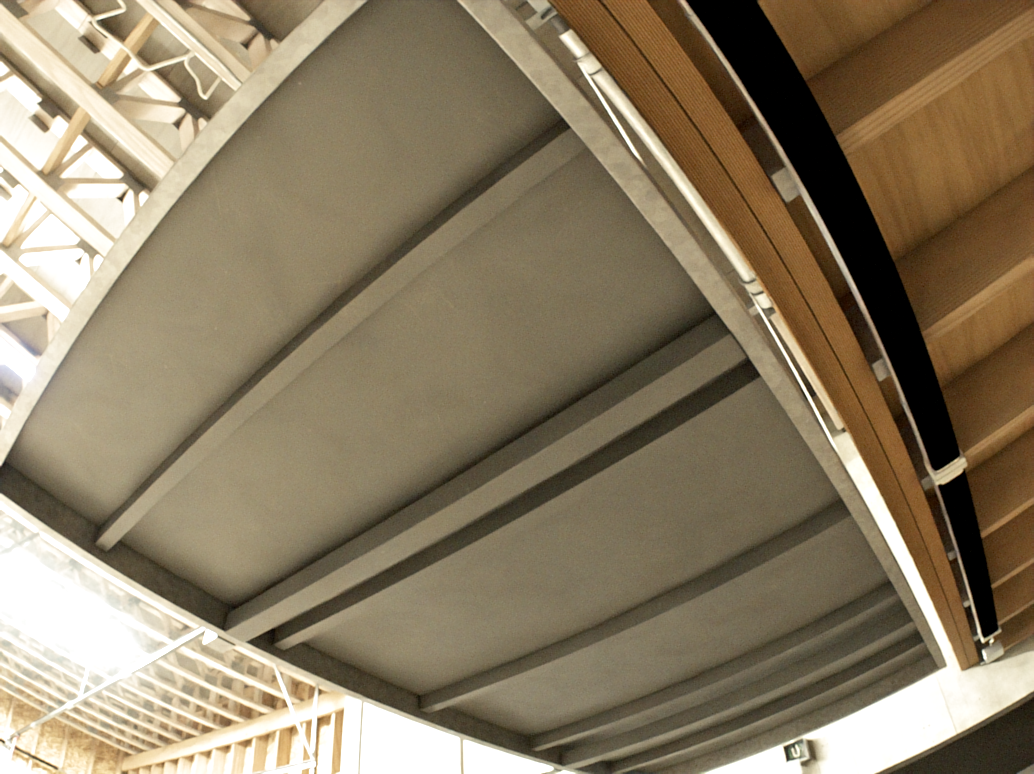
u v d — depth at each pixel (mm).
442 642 1374
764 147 836
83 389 883
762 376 859
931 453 1085
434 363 896
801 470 1087
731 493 1109
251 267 783
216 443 911
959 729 2001
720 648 1493
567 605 1299
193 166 625
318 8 538
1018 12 627
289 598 1122
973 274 947
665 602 1285
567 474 1034
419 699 1546
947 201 1010
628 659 1482
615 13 680
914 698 2229
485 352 889
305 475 1020
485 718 1671
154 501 988
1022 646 2010
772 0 800
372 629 1329
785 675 1559
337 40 618
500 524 1065
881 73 763
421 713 1521
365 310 787
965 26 691
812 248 1070
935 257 1025
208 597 1229
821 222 813
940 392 987
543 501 1032
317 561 1127
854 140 758
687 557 1222
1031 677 1903
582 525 1134
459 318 853
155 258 760
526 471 936
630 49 709
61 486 1019
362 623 1312
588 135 641
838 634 1533
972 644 1963
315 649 1383
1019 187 955
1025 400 1125
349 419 950
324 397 922
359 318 793
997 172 969
